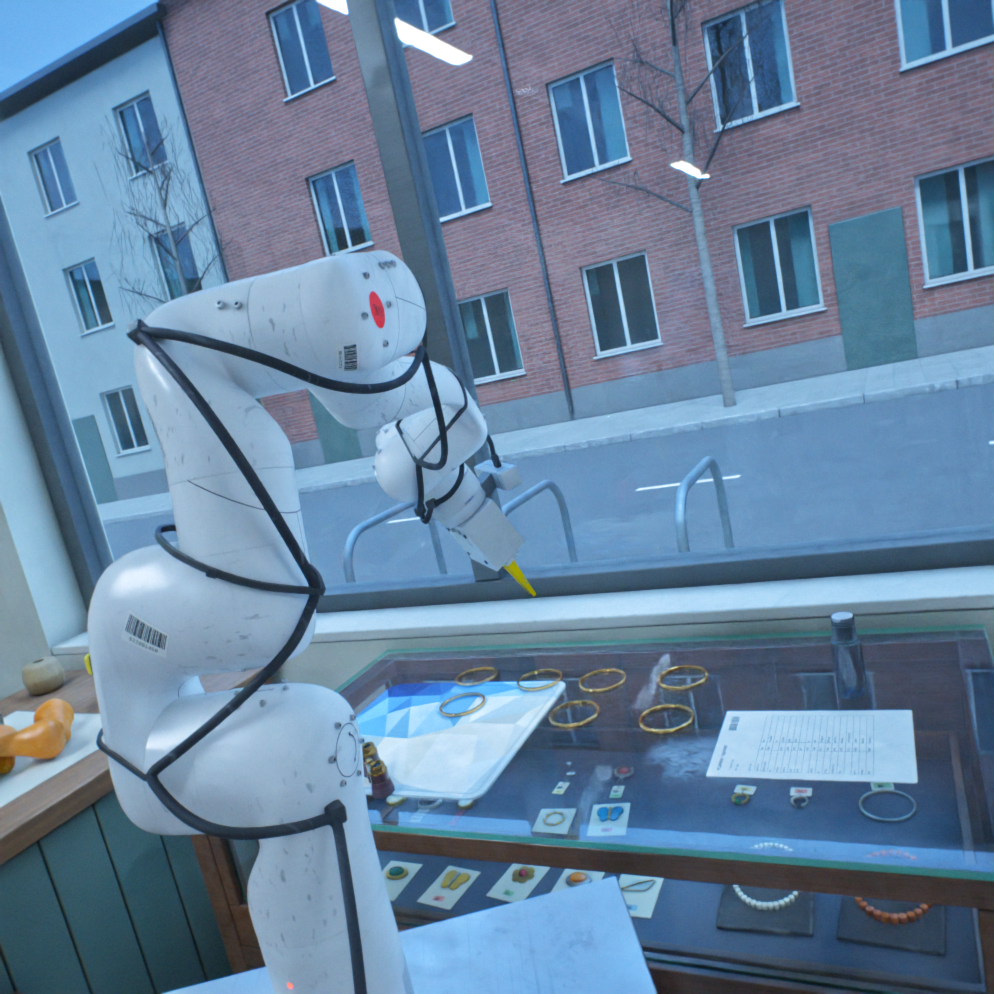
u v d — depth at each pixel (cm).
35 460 205.7
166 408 52.7
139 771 53.1
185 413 52.2
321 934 53.7
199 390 52.7
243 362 57.4
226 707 52.6
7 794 131.9
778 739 92.3
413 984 69.9
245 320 56.4
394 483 90.6
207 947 152.6
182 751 52.5
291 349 56.4
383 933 57.0
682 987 81.5
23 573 200.2
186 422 52.2
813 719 94.8
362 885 55.5
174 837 148.7
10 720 169.9
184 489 52.5
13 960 121.3
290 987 54.7
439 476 92.6
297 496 56.3
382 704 127.8
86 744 146.2
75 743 147.9
